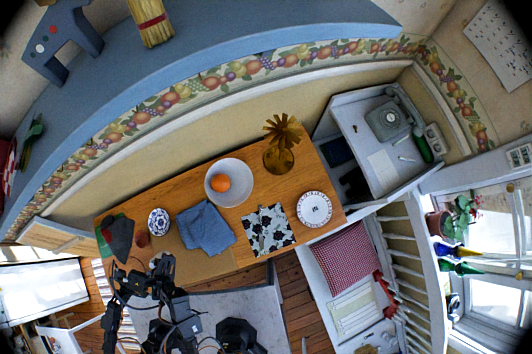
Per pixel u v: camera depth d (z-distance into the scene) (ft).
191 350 0.900
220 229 1.965
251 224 2.060
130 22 0.401
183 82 0.997
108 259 2.005
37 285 2.198
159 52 0.325
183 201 2.147
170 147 1.661
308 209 2.045
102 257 2.002
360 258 2.744
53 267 3.189
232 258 1.989
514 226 0.682
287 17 0.333
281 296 3.950
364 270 2.702
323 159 2.968
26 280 1.844
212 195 2.039
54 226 1.365
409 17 0.780
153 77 0.318
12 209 0.276
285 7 0.347
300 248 3.174
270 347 2.003
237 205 2.114
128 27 0.390
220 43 0.317
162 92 0.986
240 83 1.238
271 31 0.324
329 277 2.783
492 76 0.559
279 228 2.039
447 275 1.805
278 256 4.584
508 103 0.501
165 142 1.540
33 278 2.155
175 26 0.351
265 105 1.660
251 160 2.218
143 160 1.626
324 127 2.547
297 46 1.031
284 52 1.060
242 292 2.213
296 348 3.944
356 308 2.835
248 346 1.929
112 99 0.306
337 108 1.973
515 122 0.487
